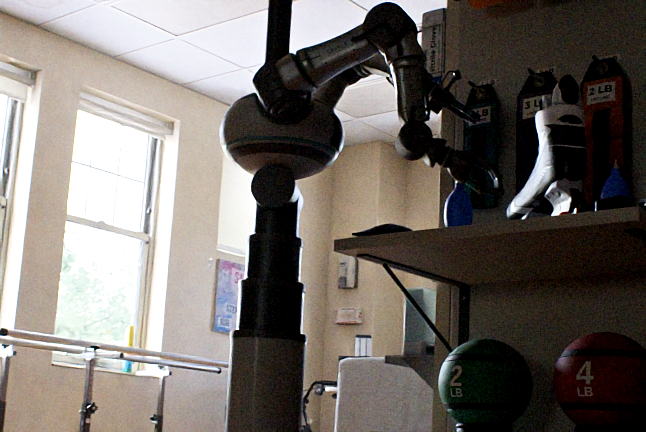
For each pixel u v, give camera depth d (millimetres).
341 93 2405
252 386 1996
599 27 2307
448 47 2586
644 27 2237
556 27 2378
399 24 1877
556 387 1961
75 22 6253
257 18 6061
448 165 1857
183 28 6255
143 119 7115
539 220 1804
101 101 6841
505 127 2413
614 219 1715
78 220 6676
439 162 1858
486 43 2493
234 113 2095
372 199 8211
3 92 6247
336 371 8105
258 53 6597
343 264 8139
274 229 2087
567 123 1956
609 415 1890
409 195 8475
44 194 6284
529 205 2051
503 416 2060
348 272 8098
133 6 5975
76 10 6078
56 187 6359
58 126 6411
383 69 2305
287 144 2059
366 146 8355
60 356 6470
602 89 2215
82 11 6077
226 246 7496
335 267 8314
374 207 8183
